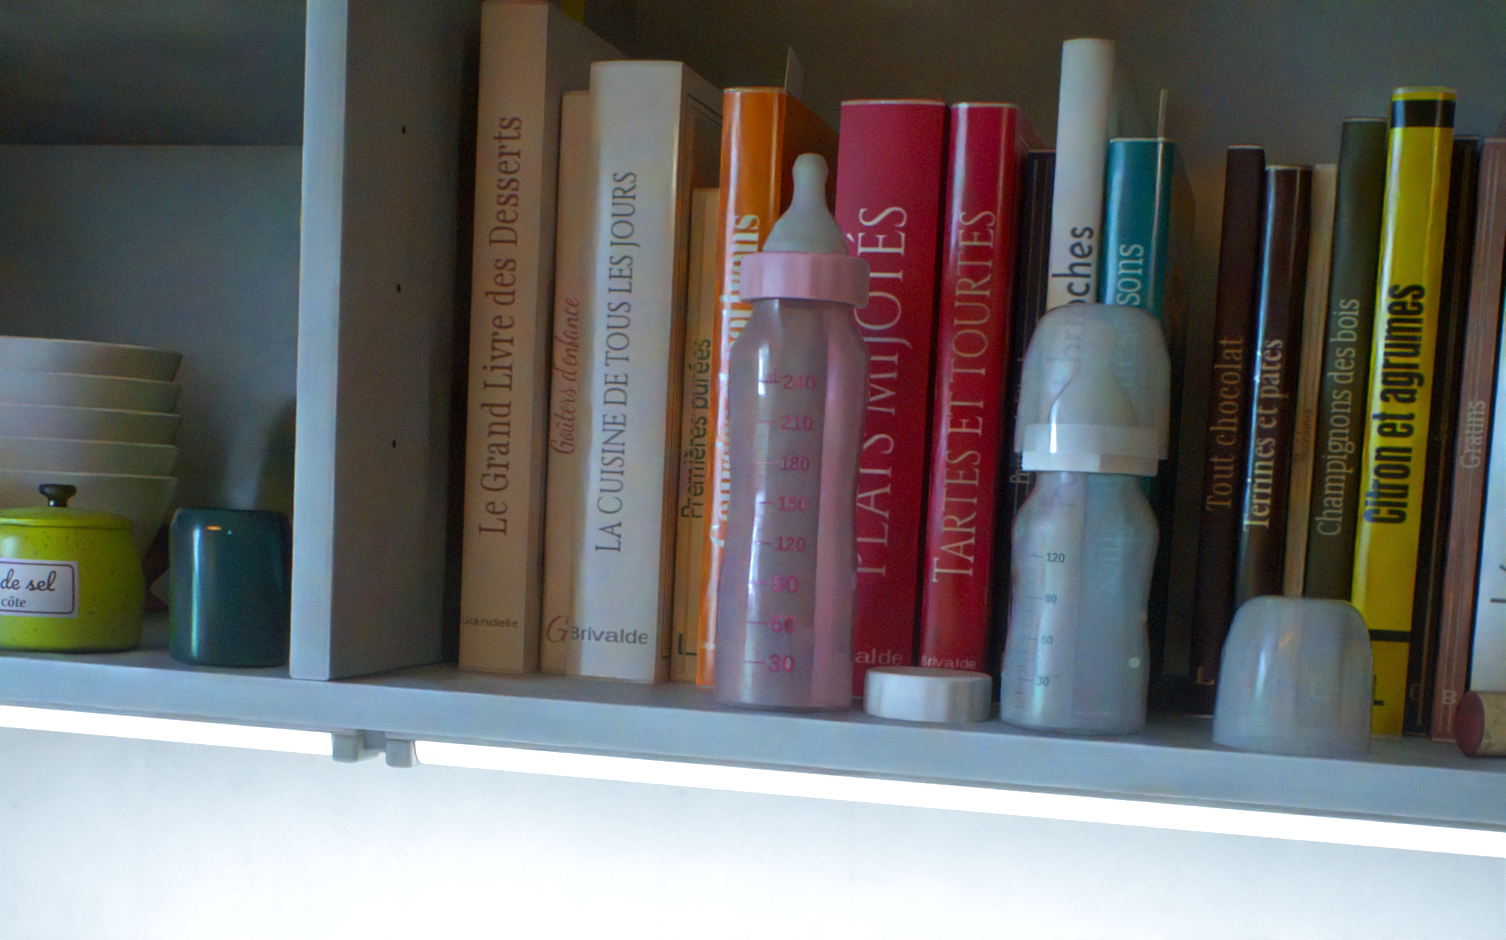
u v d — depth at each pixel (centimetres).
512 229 89.5
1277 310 83.9
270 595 87.7
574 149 90.3
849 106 84.8
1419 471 80.3
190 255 123.1
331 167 81.7
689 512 90.6
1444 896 107.5
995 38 109.4
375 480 86.5
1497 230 78.8
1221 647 85.8
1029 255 85.0
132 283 124.3
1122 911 112.0
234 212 122.1
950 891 114.5
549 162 90.1
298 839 124.9
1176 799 79.9
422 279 89.5
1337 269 80.8
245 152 121.5
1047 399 84.5
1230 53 106.4
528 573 91.5
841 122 85.2
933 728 77.5
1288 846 109.4
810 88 112.3
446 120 90.6
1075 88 82.9
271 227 121.5
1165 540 95.9
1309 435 84.9
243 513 86.8
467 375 95.1
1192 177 107.4
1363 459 80.9
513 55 88.8
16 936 130.8
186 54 94.9
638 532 89.0
